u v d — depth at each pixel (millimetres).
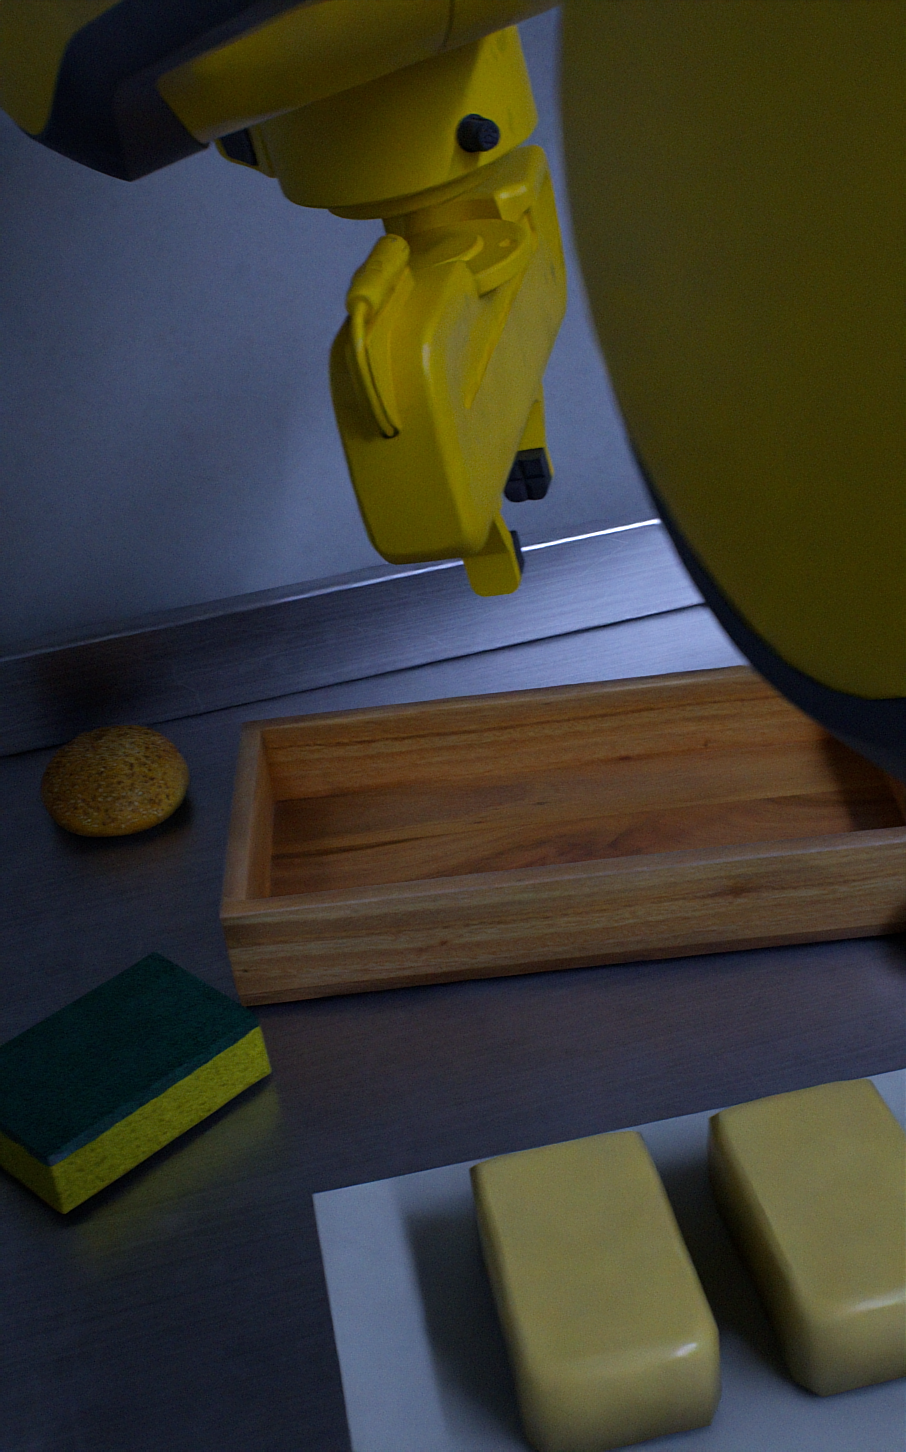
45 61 414
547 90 888
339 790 857
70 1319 617
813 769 835
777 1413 557
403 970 737
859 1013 708
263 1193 658
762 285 97
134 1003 709
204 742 933
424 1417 569
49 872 847
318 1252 631
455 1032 722
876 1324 542
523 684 950
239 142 618
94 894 828
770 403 101
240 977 734
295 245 895
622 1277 557
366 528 562
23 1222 658
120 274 880
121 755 862
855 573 103
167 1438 572
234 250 888
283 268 899
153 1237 645
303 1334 602
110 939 798
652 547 975
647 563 980
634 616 995
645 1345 535
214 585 976
